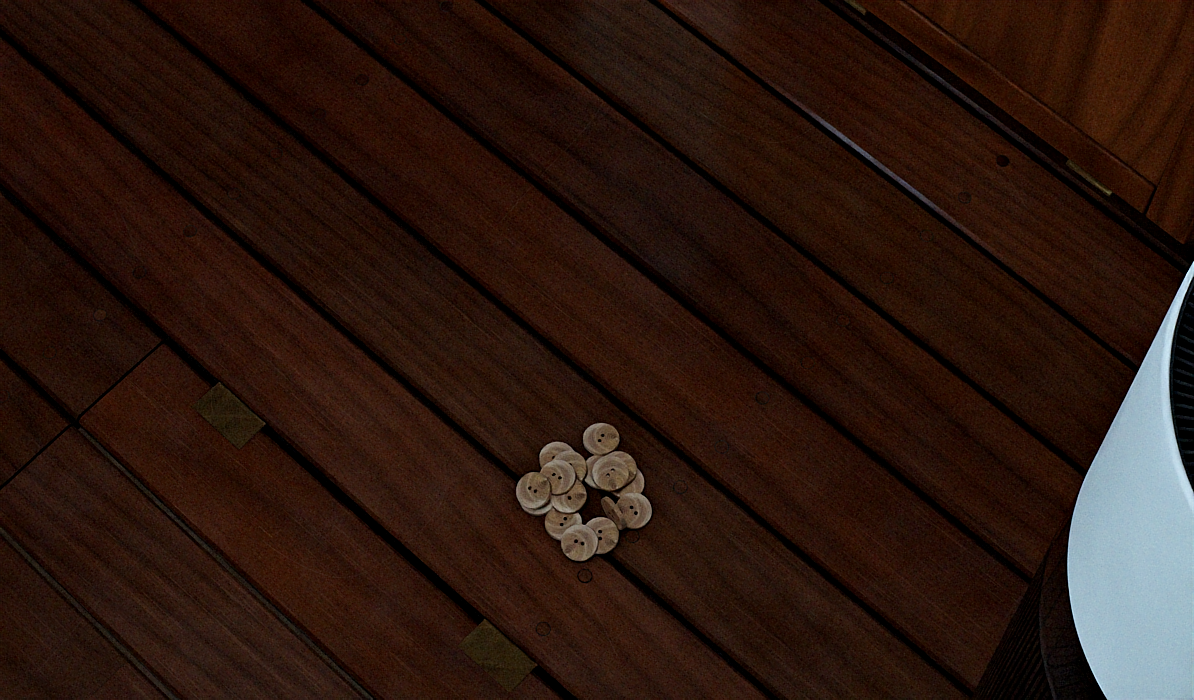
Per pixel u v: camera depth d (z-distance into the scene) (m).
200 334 1.975
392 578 1.877
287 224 2.024
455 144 2.061
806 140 2.065
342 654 1.847
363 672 1.840
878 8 1.982
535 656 1.848
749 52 2.108
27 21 2.121
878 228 2.025
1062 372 1.963
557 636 1.855
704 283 2.000
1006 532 1.897
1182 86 1.754
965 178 2.049
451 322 1.981
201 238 2.018
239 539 1.891
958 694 1.833
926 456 1.927
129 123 2.071
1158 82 1.773
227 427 1.935
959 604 1.868
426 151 2.058
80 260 2.014
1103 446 1.025
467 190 2.040
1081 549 1.030
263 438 1.932
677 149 2.064
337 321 1.987
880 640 1.854
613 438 1.927
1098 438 1.935
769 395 1.952
